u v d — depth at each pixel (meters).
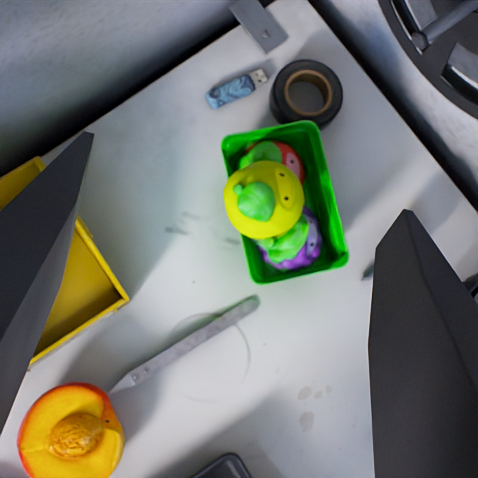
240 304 0.561
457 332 0.092
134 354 0.547
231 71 0.600
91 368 0.541
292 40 0.613
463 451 0.086
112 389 0.526
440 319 0.094
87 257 0.552
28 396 0.532
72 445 0.489
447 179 0.607
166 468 0.535
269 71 0.605
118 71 0.579
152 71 0.630
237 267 0.570
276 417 0.552
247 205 0.467
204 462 0.539
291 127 0.547
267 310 0.567
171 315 0.556
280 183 0.484
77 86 0.551
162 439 0.538
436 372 0.093
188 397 0.547
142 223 0.567
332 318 0.572
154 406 0.542
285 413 0.554
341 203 0.591
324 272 0.578
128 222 0.565
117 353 0.546
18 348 0.084
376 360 0.109
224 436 0.545
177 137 0.584
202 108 0.591
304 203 0.547
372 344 0.110
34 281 0.078
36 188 0.089
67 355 0.541
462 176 0.635
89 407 0.505
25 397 0.531
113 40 0.523
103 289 0.549
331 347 0.568
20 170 0.503
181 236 0.569
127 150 0.576
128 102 0.584
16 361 0.086
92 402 0.506
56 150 0.569
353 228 0.588
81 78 0.543
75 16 0.455
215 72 0.598
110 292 0.550
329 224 0.547
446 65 0.479
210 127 0.589
